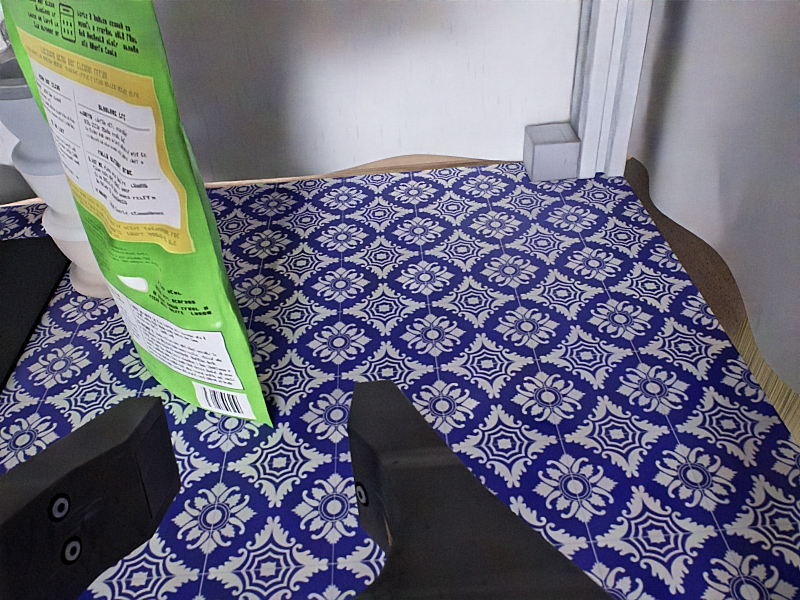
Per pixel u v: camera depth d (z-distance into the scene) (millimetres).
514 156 587
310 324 433
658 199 511
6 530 113
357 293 456
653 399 365
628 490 321
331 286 464
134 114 258
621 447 341
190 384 370
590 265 463
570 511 314
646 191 863
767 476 322
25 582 117
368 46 537
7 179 577
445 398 376
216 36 514
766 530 300
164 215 288
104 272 361
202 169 587
